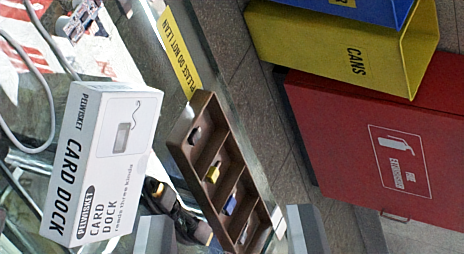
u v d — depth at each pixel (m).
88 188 0.702
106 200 0.729
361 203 3.575
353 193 3.539
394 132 3.066
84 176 0.694
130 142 0.734
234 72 2.948
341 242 4.172
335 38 2.770
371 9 2.576
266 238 1.053
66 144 0.701
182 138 0.849
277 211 1.111
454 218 3.342
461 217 3.313
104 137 0.701
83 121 0.692
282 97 3.287
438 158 3.072
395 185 3.343
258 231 1.062
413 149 3.096
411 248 4.304
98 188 0.714
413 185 3.285
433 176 3.177
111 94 0.692
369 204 3.551
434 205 3.332
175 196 0.830
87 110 0.690
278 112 3.300
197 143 0.905
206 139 0.919
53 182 0.708
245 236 1.027
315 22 2.782
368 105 3.009
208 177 0.928
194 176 0.881
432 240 4.147
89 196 0.706
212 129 0.926
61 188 0.704
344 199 3.612
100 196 0.720
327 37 2.786
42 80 0.680
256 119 3.156
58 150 0.705
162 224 0.240
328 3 2.650
